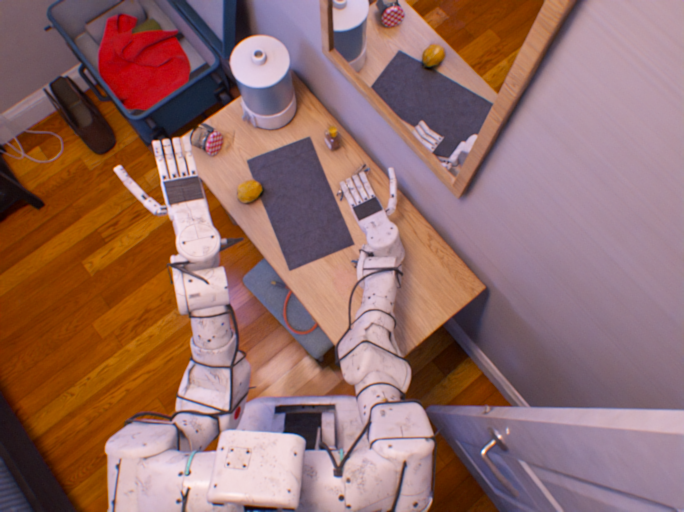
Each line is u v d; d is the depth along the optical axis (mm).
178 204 1123
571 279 1156
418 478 884
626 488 740
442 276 1547
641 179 796
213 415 1109
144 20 1988
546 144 927
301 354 2233
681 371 1038
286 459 769
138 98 1942
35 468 1872
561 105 834
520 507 1601
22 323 2271
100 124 2331
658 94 677
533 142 954
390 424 930
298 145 1652
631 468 681
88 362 2228
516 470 1309
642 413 627
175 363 2226
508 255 1337
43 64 2307
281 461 767
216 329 1081
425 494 905
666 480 614
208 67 1966
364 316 1249
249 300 2292
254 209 1601
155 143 1131
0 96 2292
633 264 944
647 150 751
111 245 2357
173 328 2263
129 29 1957
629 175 811
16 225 2382
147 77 1967
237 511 847
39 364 2227
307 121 1675
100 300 2294
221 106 2528
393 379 1135
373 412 980
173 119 1863
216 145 1619
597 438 717
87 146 2478
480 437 1449
